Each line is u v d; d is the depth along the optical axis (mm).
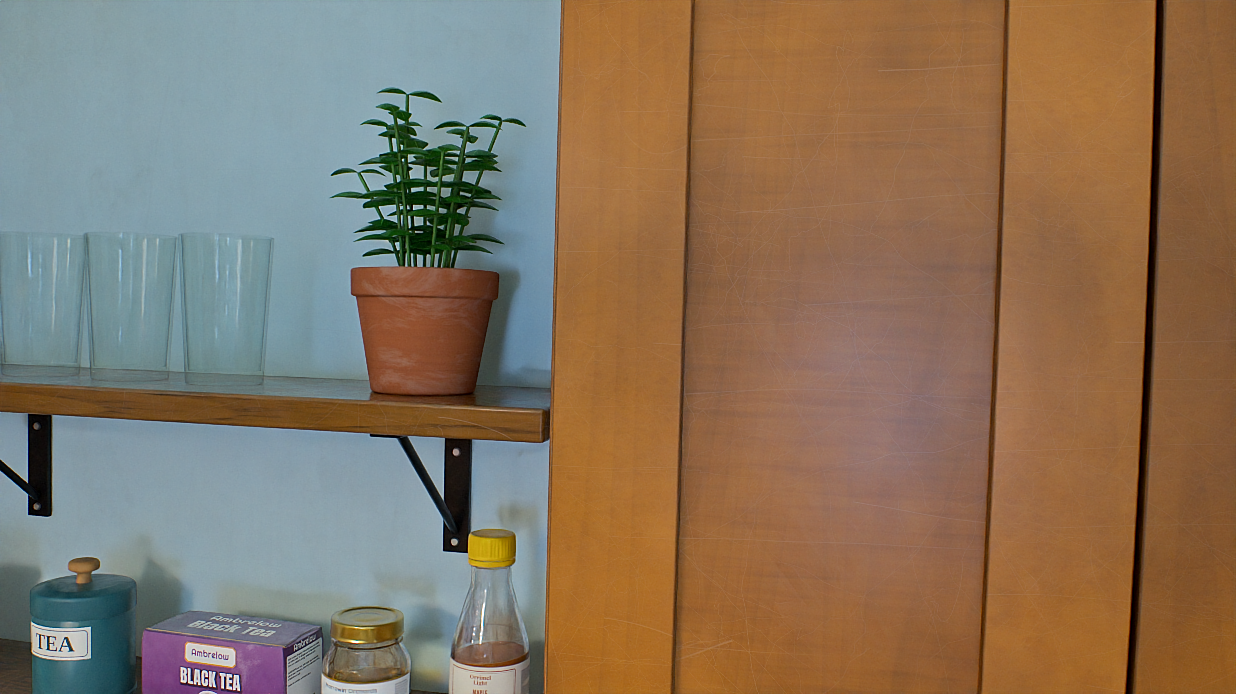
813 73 524
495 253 896
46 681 834
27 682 897
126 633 865
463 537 902
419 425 711
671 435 536
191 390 757
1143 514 491
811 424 529
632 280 538
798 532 532
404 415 713
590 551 547
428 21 902
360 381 898
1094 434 494
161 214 962
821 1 522
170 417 751
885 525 523
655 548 539
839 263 524
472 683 773
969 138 509
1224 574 483
